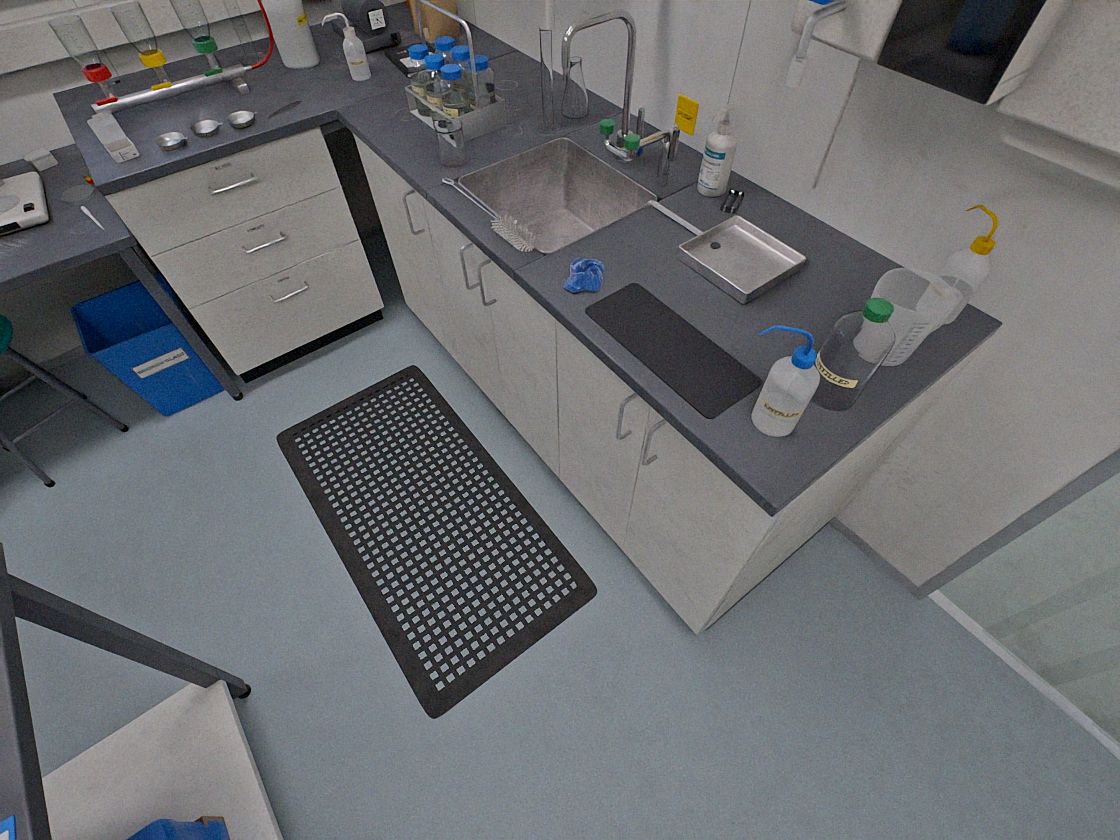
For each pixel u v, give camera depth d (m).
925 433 1.375
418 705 1.532
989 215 0.971
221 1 1.843
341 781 1.430
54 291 2.127
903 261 1.205
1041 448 1.168
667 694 1.538
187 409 2.157
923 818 1.365
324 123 1.691
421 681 1.559
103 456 2.035
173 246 1.685
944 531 1.478
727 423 0.970
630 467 1.317
